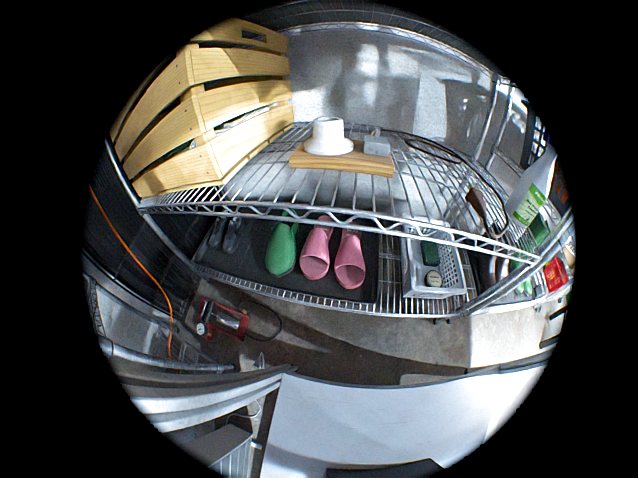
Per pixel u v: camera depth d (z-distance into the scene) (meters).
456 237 0.799
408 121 0.412
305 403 0.271
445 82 0.228
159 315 0.441
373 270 0.552
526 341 0.328
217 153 0.168
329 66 0.297
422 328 0.571
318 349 0.550
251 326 0.593
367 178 0.659
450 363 0.450
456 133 0.371
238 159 0.218
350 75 0.318
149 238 0.352
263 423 0.336
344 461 0.145
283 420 0.234
